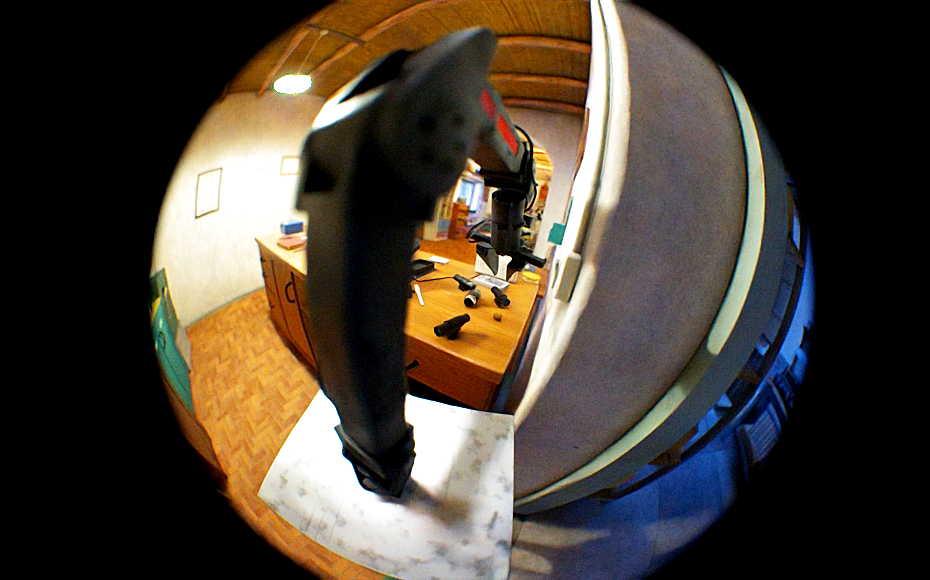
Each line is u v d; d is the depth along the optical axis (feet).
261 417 1.949
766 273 0.243
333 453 0.620
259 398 2.278
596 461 1.066
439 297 2.157
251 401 2.066
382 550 0.244
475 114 0.252
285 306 3.213
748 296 0.337
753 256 0.297
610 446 1.026
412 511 0.492
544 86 4.718
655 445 0.729
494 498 0.623
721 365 0.465
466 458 0.819
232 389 1.872
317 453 0.574
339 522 0.294
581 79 3.556
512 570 0.836
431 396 3.741
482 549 0.353
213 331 2.571
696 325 0.623
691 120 0.308
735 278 0.430
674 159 0.453
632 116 0.456
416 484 0.630
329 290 0.249
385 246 0.273
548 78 3.877
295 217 6.752
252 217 4.463
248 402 1.984
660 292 0.672
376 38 1.771
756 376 0.526
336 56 1.801
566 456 1.227
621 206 0.635
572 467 1.268
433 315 1.825
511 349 1.583
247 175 3.317
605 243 0.717
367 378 0.309
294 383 3.172
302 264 2.238
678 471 1.965
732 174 0.295
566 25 1.239
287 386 2.999
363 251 0.237
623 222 0.653
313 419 0.736
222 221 2.939
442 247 16.411
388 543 0.293
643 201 0.589
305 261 0.264
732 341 0.418
